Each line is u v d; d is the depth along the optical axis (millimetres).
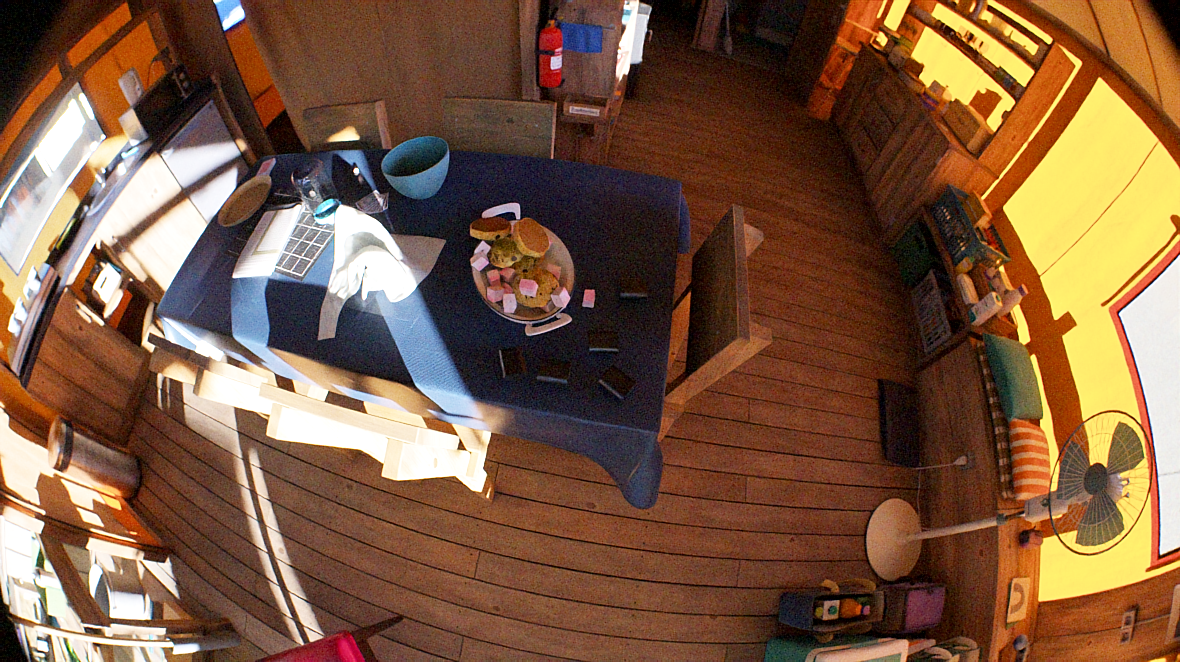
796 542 1360
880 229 2228
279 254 825
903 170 1892
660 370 780
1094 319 829
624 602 1231
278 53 1283
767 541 1358
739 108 2771
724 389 1631
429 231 896
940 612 997
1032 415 1056
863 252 2136
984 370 1241
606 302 843
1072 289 978
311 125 1071
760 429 1564
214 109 1317
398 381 722
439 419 924
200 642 663
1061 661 465
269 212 878
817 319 1848
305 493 1257
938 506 1357
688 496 1440
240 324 733
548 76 1542
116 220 856
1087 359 869
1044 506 621
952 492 1292
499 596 1201
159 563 910
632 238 932
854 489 1469
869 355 1787
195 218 1481
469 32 1380
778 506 1443
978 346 1297
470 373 743
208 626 776
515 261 822
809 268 2002
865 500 1448
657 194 1013
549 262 873
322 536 1196
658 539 1343
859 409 1644
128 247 997
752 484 1458
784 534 1373
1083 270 892
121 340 1048
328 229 880
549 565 1288
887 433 1555
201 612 888
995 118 1369
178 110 1105
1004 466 1027
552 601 1213
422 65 1544
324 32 1288
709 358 811
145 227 1092
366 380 755
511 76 1598
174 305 731
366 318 776
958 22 1412
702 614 1240
